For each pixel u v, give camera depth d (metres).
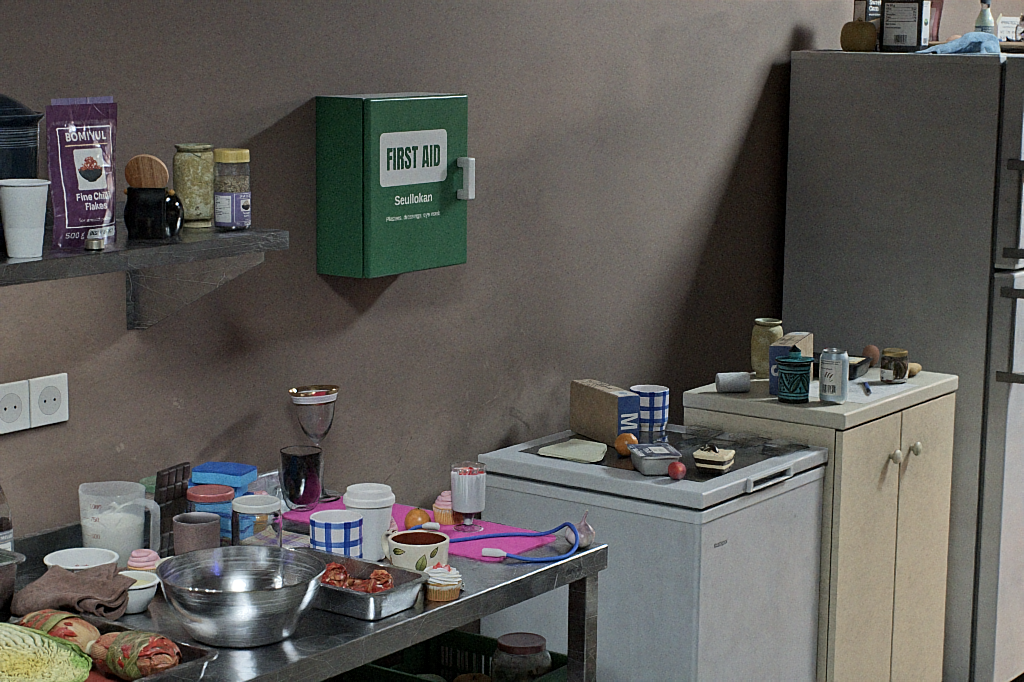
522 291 4.570
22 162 3.108
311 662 2.986
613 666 4.244
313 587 3.035
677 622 4.133
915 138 5.209
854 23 5.348
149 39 3.559
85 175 3.111
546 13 4.527
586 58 4.676
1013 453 5.226
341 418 4.100
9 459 3.405
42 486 3.470
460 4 4.270
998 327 5.143
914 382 4.868
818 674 4.610
